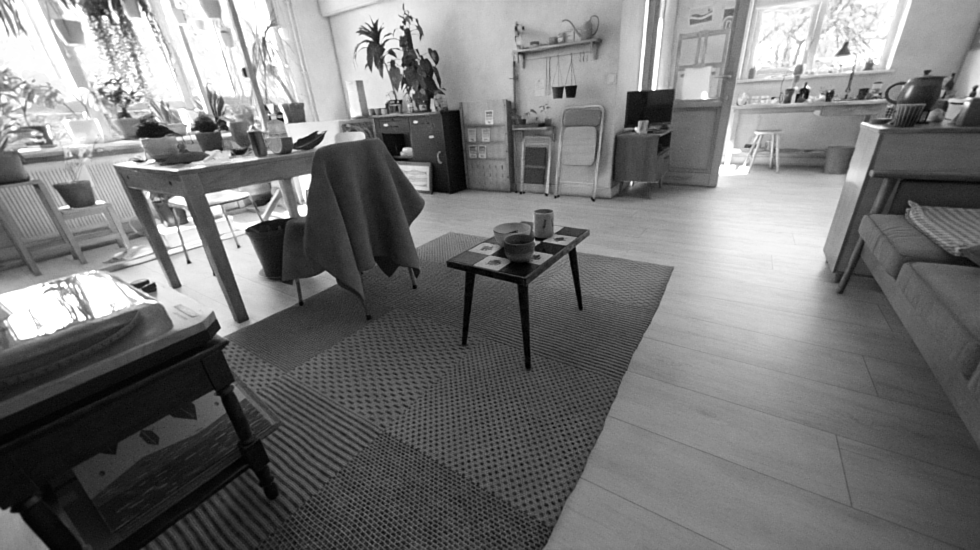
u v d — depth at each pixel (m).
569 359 1.427
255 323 1.817
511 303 1.855
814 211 2.960
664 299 1.817
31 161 3.006
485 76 3.955
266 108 3.223
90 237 2.963
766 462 0.991
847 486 0.919
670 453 1.033
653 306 1.751
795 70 4.049
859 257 1.682
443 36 4.045
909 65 3.921
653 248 2.434
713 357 1.398
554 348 1.496
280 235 2.226
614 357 1.422
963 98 2.634
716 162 3.794
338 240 1.559
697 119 3.787
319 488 0.990
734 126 4.434
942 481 0.915
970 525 0.821
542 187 4.068
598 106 3.441
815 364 1.330
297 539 0.873
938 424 1.068
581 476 0.986
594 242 2.598
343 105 5.219
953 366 0.899
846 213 1.806
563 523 0.878
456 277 2.178
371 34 3.968
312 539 0.871
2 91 2.399
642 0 3.506
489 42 3.792
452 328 1.675
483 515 0.900
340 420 1.207
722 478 0.957
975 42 3.556
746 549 0.805
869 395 1.183
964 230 1.237
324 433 1.161
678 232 2.689
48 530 0.620
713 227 2.745
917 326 1.091
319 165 1.500
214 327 0.779
